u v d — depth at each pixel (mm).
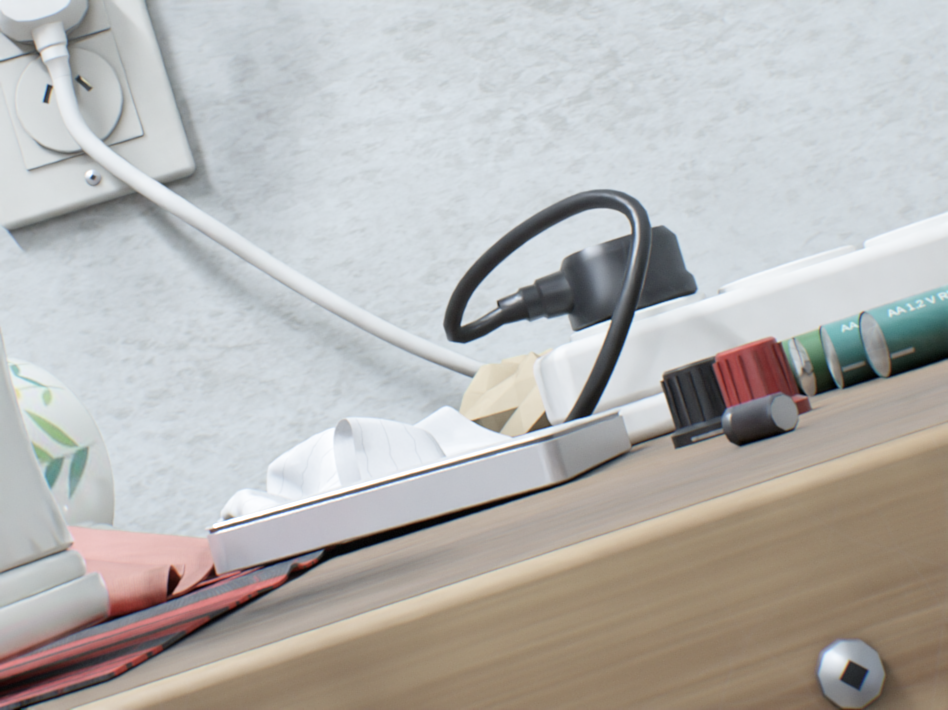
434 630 236
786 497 240
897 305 494
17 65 897
